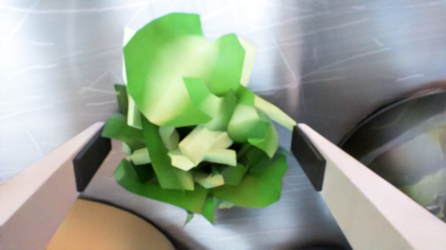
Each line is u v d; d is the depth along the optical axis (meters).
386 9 0.107
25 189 0.074
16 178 0.078
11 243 0.064
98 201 0.163
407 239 0.060
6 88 0.121
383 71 0.121
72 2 0.102
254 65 0.118
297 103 0.129
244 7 0.105
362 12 0.107
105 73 0.118
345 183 0.086
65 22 0.106
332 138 0.142
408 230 0.063
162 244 0.173
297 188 0.162
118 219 0.159
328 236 0.189
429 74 0.123
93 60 0.115
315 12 0.107
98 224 0.151
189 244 0.191
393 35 0.113
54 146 0.140
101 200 0.163
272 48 0.114
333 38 0.113
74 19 0.106
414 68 0.121
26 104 0.126
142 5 0.104
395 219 0.066
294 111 0.132
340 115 0.134
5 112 0.128
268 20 0.108
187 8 0.105
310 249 0.187
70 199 0.093
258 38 0.112
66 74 0.118
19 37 0.109
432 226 0.064
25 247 0.069
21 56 0.113
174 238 0.186
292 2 0.104
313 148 0.106
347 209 0.084
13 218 0.065
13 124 0.132
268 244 0.193
